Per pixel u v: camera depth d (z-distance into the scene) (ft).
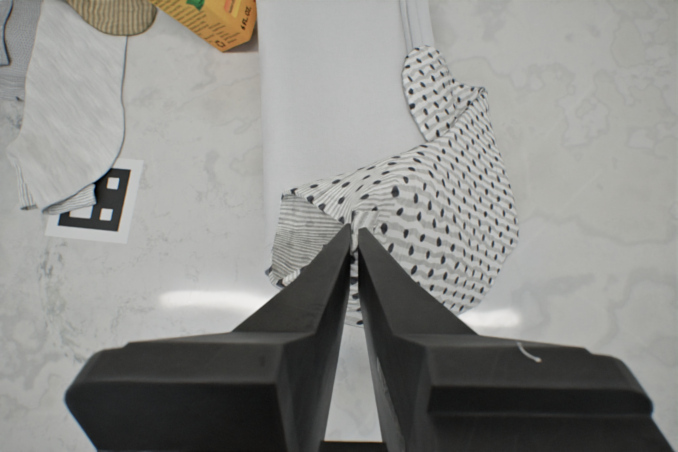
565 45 0.979
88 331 0.921
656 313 0.848
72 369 0.907
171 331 0.908
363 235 0.378
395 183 0.476
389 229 0.475
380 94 0.765
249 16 0.947
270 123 0.716
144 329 0.913
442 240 0.596
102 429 0.177
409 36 0.886
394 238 0.488
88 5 1.049
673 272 0.862
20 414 0.895
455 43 1.000
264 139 0.717
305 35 0.820
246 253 0.932
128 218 0.967
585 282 0.870
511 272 0.884
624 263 0.872
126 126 1.016
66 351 0.915
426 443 0.164
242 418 0.170
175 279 0.931
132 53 1.056
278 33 0.799
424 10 0.926
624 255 0.875
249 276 0.921
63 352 0.915
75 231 0.970
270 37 0.796
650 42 0.966
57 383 0.903
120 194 0.980
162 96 1.025
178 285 0.928
